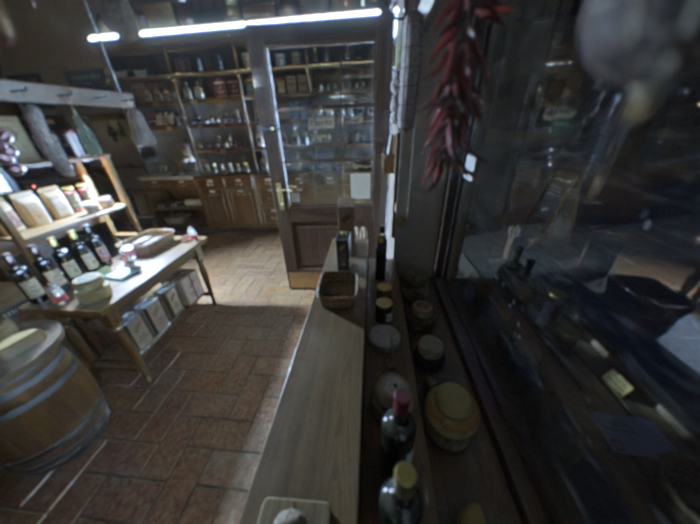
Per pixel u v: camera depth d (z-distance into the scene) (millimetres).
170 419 1508
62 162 1265
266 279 2839
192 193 4351
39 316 1566
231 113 3689
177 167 4046
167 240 2069
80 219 1777
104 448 1383
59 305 1401
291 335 2069
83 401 1330
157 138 3962
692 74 92
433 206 1453
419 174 1377
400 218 1439
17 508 1176
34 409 1148
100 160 4239
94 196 2098
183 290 2118
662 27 81
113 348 1793
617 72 95
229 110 3672
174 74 3227
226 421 1484
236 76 3461
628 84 101
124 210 4190
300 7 3066
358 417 628
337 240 1158
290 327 2153
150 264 1788
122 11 2003
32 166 1507
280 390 1643
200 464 1299
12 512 1163
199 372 1790
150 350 1789
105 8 1980
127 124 3650
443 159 356
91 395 1383
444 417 752
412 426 537
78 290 1358
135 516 1133
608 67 97
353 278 1124
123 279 1607
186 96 3459
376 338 999
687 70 88
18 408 1107
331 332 886
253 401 1585
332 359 785
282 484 517
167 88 3613
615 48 91
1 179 4132
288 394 689
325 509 467
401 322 1116
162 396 1640
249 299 2523
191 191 4334
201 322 2252
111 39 3135
